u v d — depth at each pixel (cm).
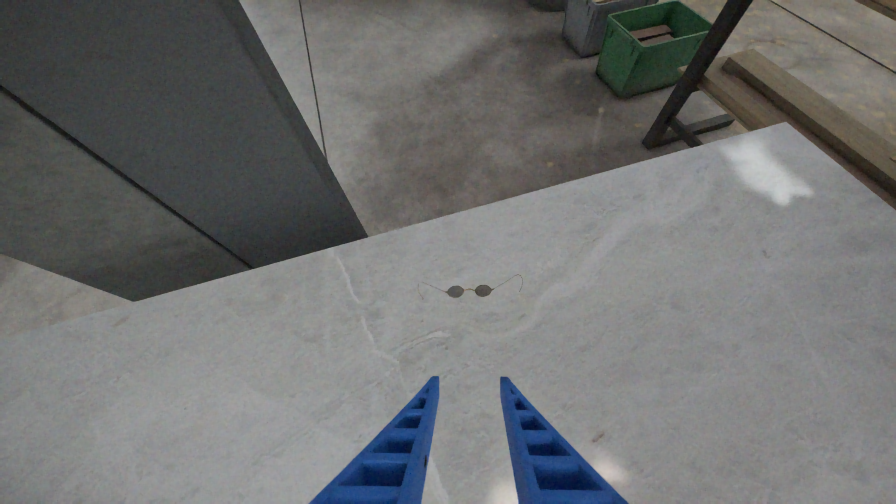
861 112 164.9
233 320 44.9
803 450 35.5
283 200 47.6
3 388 41.3
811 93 123.6
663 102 173.2
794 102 114.7
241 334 43.9
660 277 46.2
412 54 203.1
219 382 40.9
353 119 173.7
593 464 35.5
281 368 41.5
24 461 37.2
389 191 148.0
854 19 208.3
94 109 30.6
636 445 36.2
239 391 40.3
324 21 226.8
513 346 42.0
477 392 39.4
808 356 40.4
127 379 41.4
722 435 36.4
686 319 43.1
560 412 38.1
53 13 24.7
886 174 97.5
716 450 35.8
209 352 42.8
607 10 172.5
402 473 9.9
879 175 99.0
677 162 57.0
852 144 103.9
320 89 187.8
